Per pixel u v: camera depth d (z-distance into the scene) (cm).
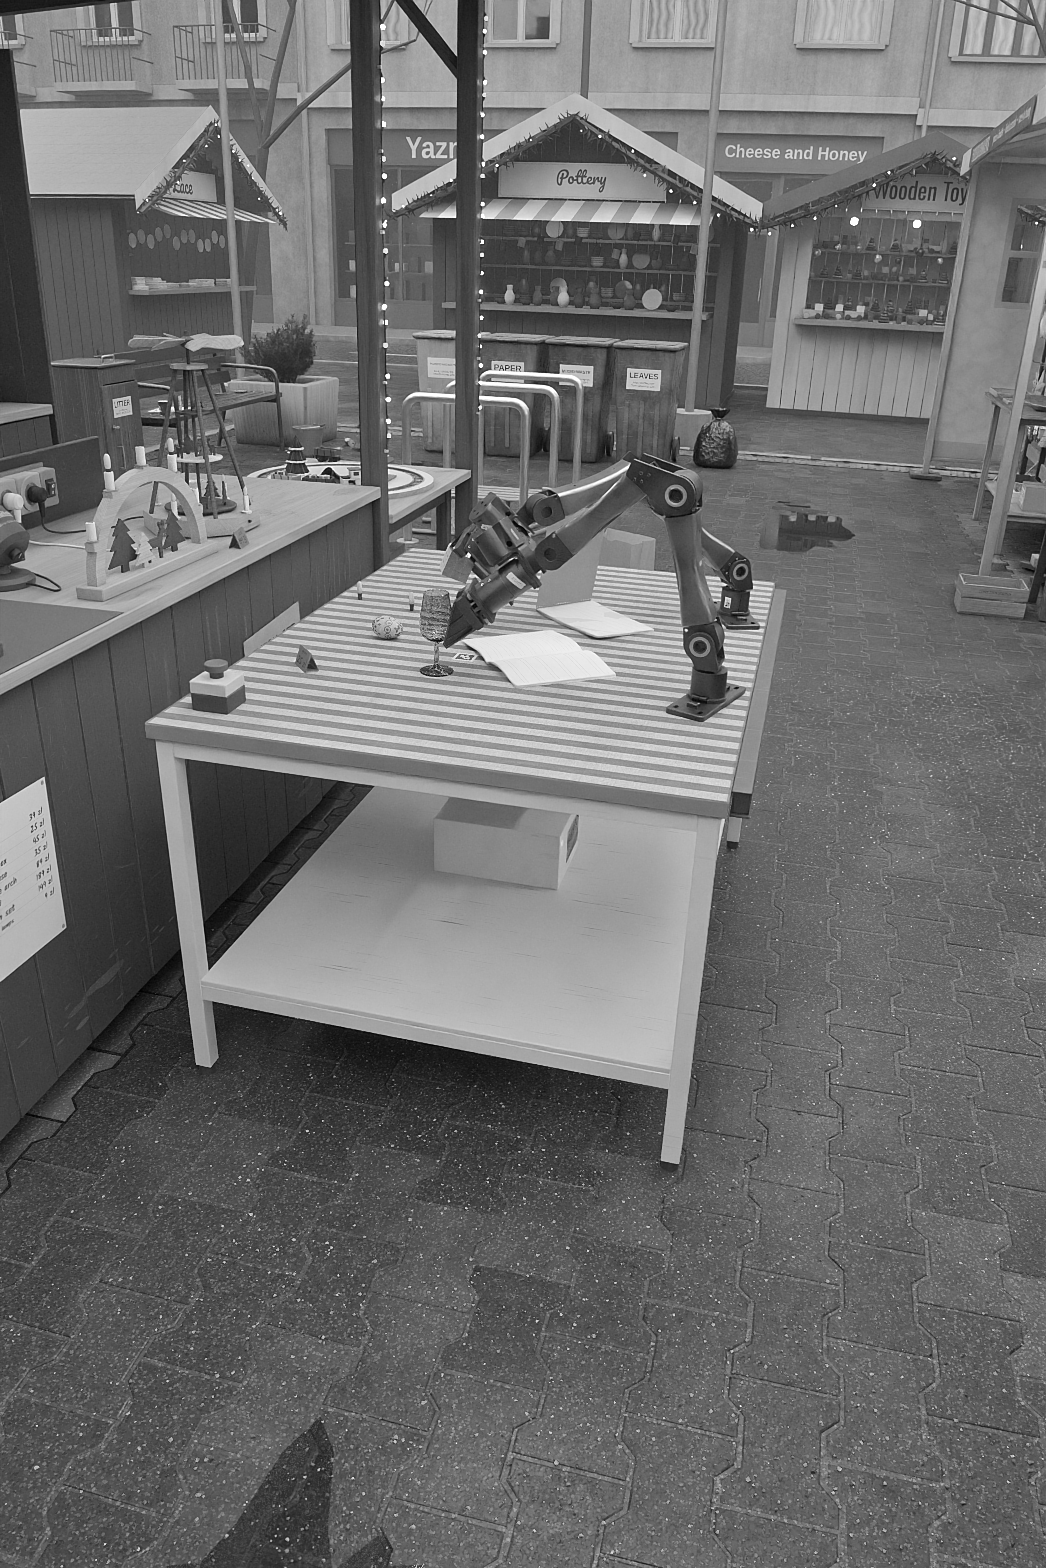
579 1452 149.7
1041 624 517.2
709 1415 155.3
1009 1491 146.1
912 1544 139.5
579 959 217.2
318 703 195.4
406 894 237.1
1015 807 337.8
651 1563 136.7
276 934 221.5
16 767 180.7
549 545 196.7
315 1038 228.2
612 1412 155.3
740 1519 142.0
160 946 233.8
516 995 206.0
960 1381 161.0
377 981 208.5
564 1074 220.6
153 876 227.5
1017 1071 225.4
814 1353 164.9
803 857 305.0
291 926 224.3
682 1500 144.1
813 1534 140.4
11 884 182.9
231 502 265.9
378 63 275.6
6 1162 193.8
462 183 364.6
